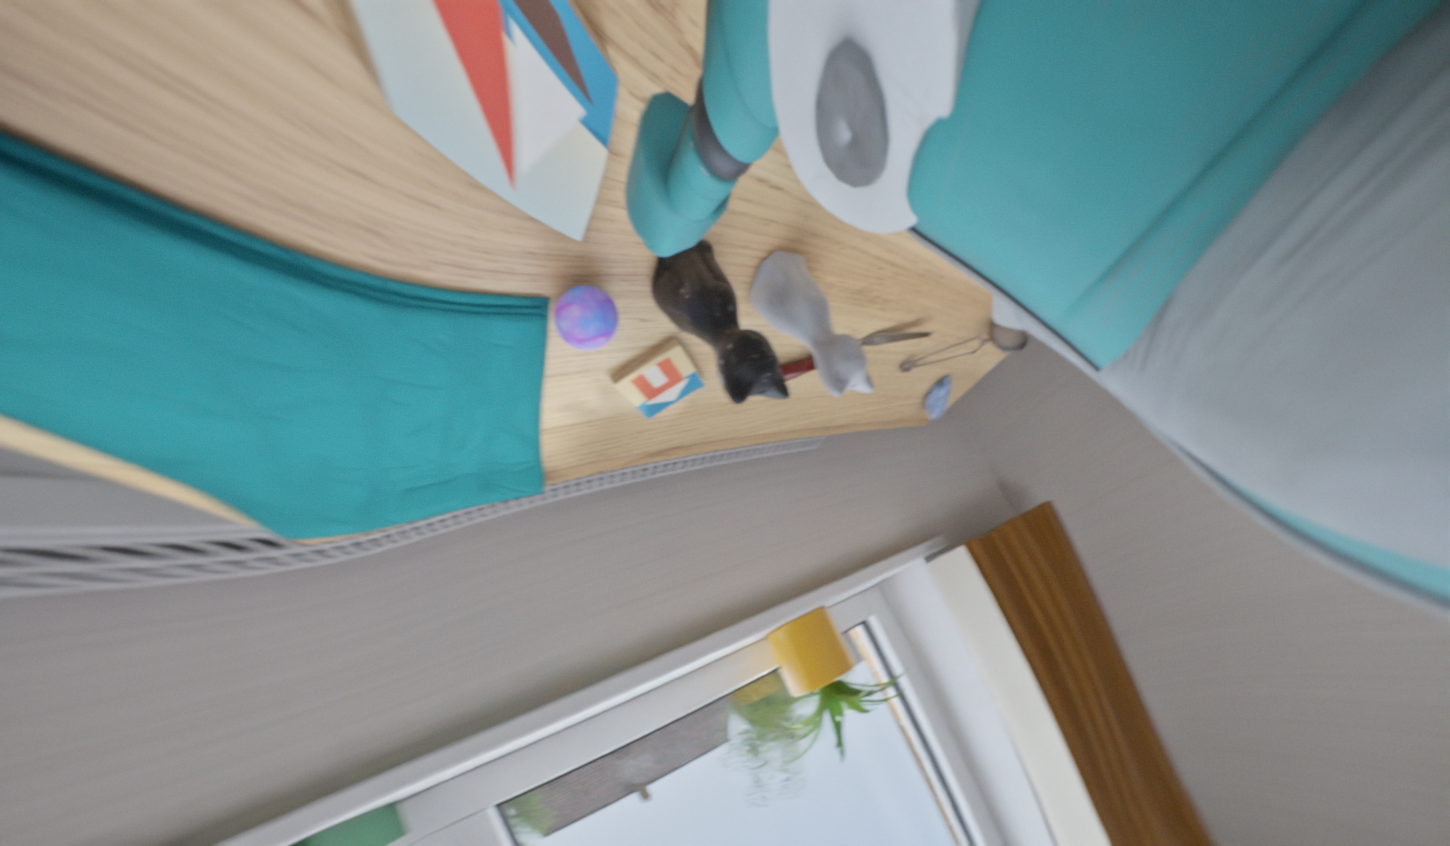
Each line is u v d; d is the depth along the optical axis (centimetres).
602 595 44.5
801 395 39.6
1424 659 51.2
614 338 22.4
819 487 65.3
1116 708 67.7
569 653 40.8
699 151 5.9
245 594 29.1
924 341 38.6
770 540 57.3
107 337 13.2
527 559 41.8
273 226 12.1
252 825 25.5
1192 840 65.2
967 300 33.7
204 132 10.9
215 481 17.2
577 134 12.0
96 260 12.0
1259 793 66.3
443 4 10.0
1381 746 55.8
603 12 11.1
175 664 26.8
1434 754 53.8
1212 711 67.5
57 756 24.6
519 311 17.0
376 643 31.8
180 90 10.6
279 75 10.6
